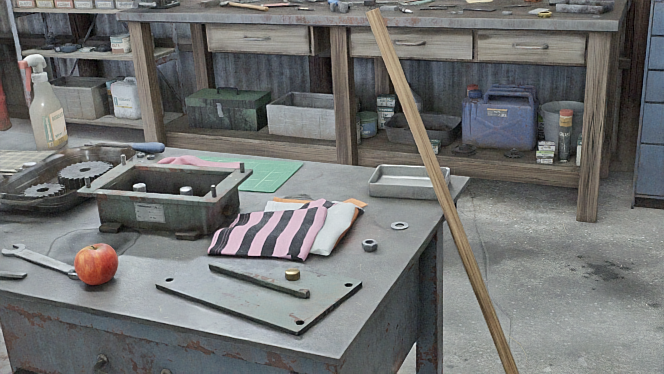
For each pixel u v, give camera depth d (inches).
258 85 187.50
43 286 49.78
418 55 134.33
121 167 61.54
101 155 70.48
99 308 46.76
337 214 55.56
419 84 170.76
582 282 113.88
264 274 49.03
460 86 167.02
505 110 140.94
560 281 114.50
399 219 56.56
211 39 149.94
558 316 105.60
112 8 175.48
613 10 126.10
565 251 123.36
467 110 143.74
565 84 158.08
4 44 215.98
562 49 124.29
